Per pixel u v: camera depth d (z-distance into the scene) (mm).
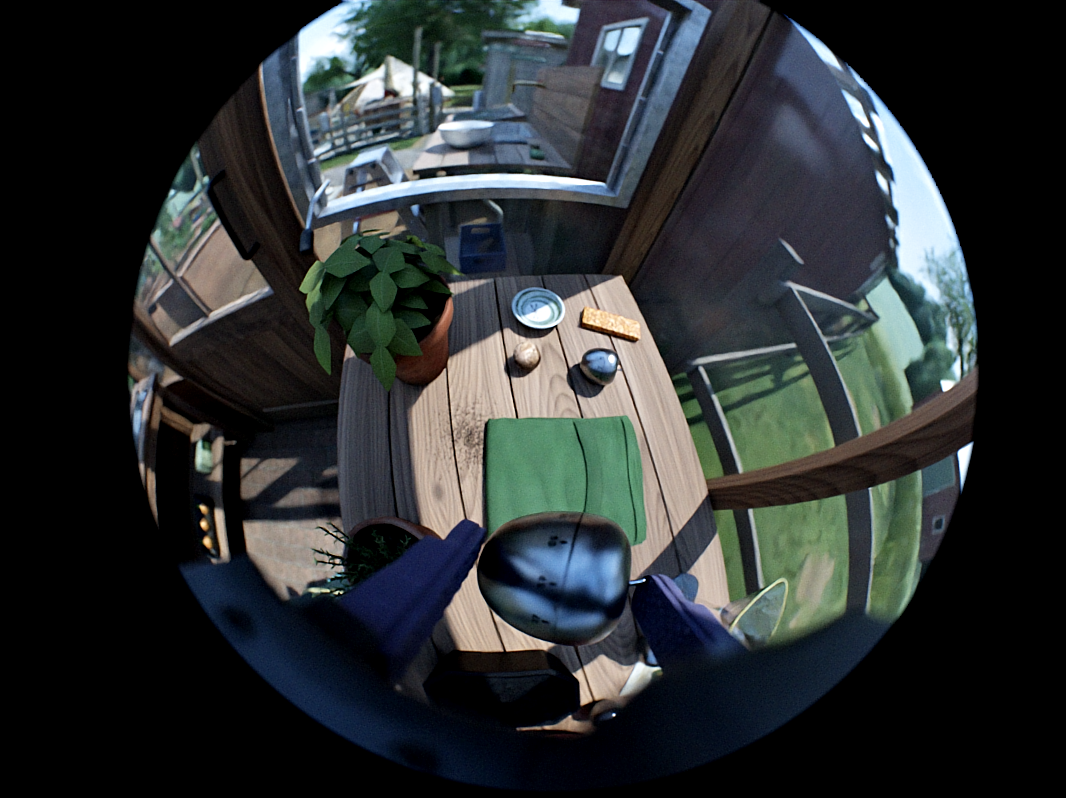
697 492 366
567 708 123
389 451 313
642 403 425
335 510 782
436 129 3476
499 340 428
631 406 418
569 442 356
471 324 433
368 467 292
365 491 275
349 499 263
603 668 202
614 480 339
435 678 125
